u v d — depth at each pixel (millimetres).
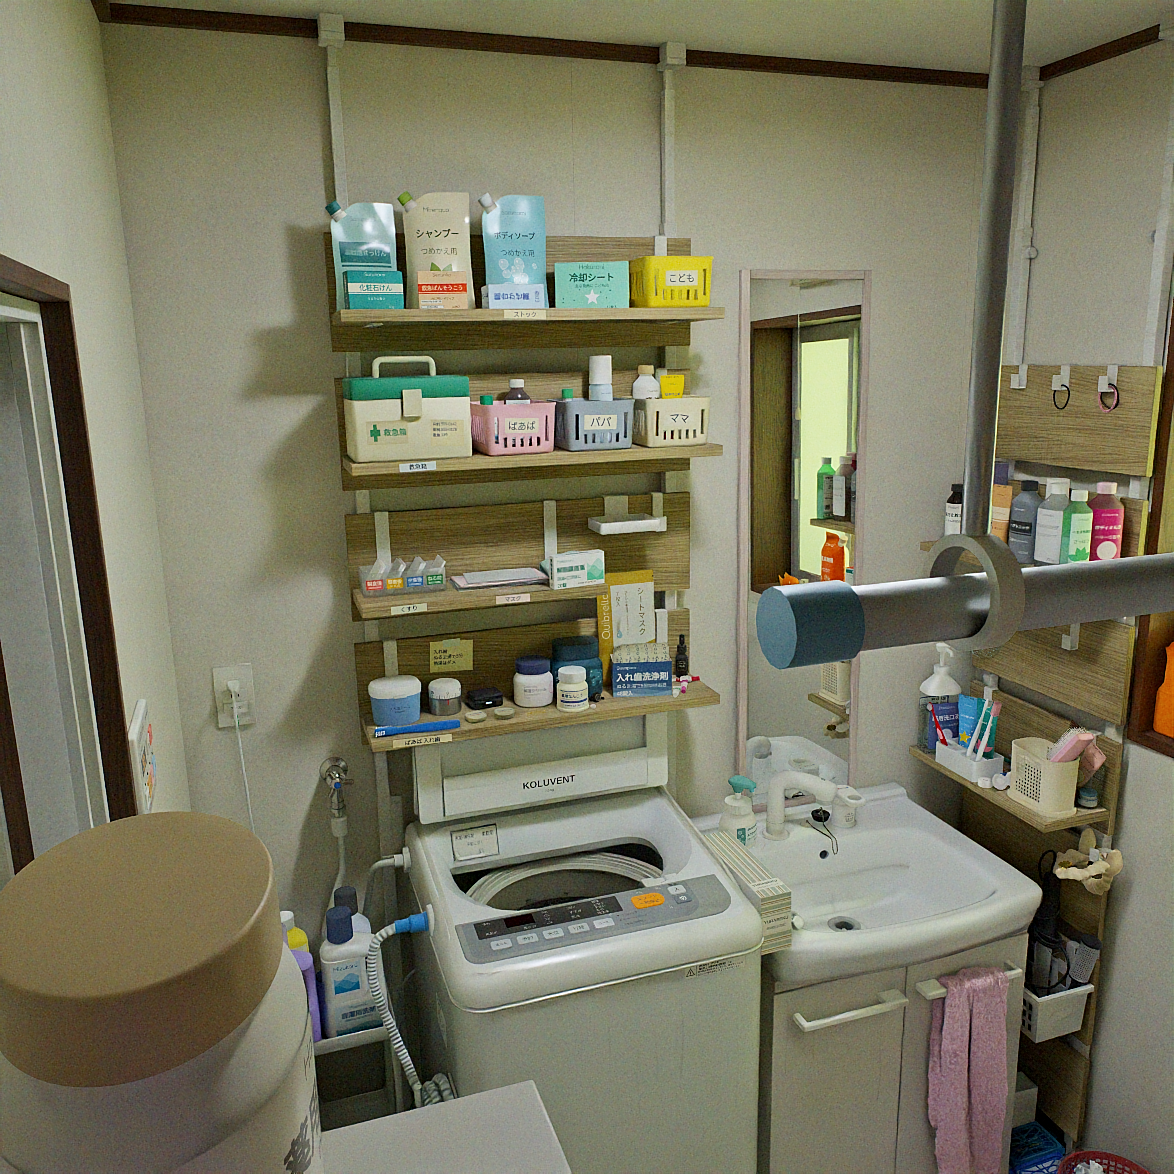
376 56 1767
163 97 1676
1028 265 2185
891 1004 1934
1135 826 2062
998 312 444
